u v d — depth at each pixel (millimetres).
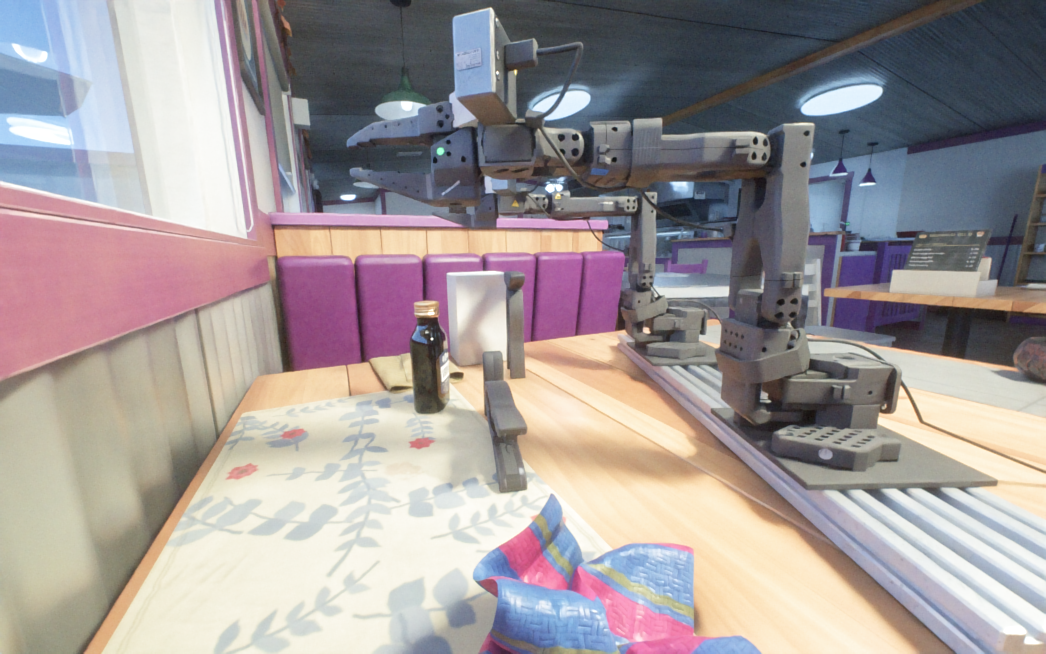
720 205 8531
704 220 8788
